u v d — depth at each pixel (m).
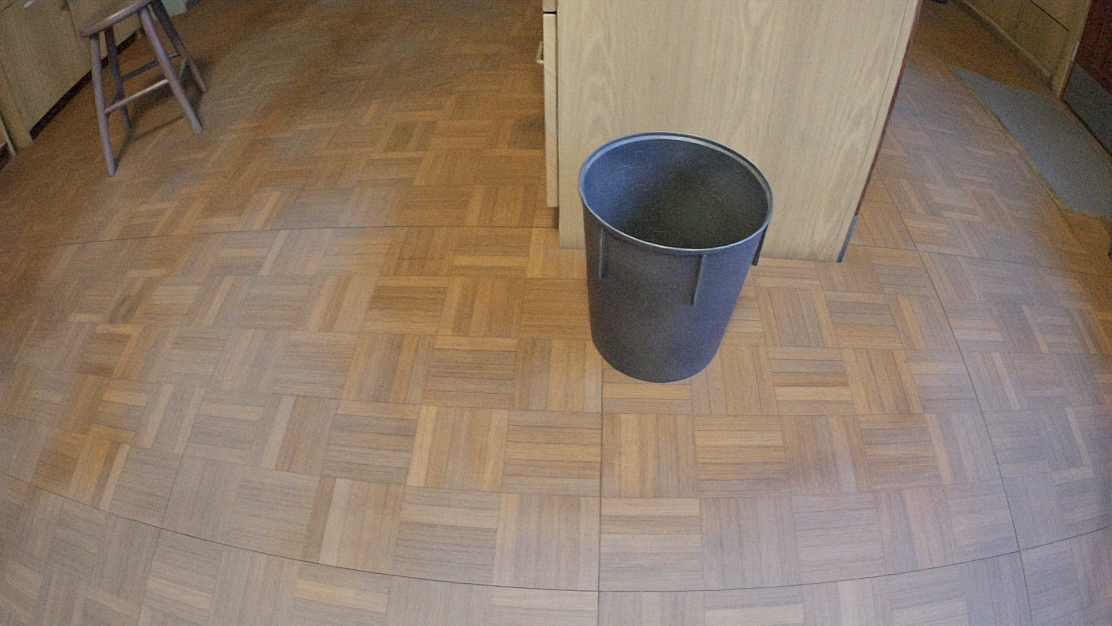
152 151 1.335
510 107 1.358
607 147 0.783
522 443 0.805
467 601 0.664
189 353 0.888
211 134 1.358
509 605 0.663
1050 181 1.302
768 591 0.670
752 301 0.972
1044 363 0.890
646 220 0.903
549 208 1.114
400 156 1.232
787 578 0.680
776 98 0.800
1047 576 0.634
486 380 0.869
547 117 0.850
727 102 0.813
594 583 0.683
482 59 1.538
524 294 0.976
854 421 0.825
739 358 0.898
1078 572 0.626
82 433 0.769
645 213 0.893
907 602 0.644
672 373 0.850
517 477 0.773
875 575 0.673
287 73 1.562
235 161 1.258
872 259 1.048
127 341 0.902
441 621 0.646
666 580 0.684
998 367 0.886
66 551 0.629
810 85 0.777
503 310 0.954
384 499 0.745
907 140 1.348
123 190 1.222
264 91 1.495
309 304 0.960
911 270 1.033
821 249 1.015
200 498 0.723
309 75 1.536
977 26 2.223
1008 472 0.754
